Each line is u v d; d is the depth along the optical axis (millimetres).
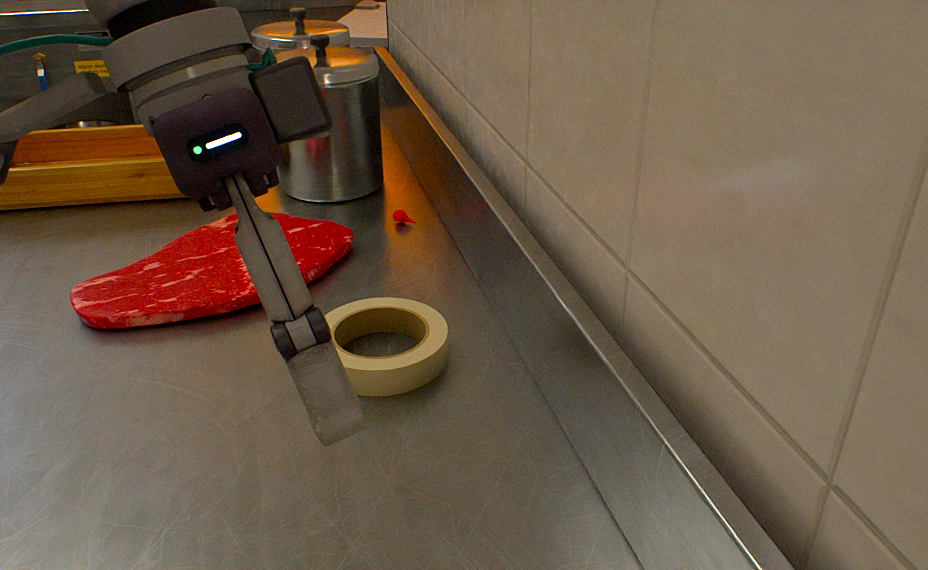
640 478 455
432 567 472
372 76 916
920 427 281
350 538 492
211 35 243
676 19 404
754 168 356
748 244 368
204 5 249
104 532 498
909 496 290
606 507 514
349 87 891
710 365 417
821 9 301
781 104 332
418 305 691
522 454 559
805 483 350
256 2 2247
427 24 968
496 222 680
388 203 951
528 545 487
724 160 379
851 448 318
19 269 808
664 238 448
